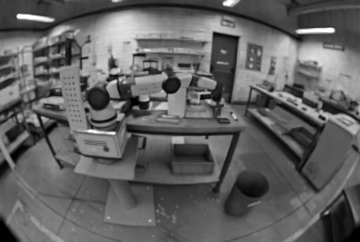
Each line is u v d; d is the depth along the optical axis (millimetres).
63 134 799
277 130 1793
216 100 805
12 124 1040
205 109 975
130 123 752
